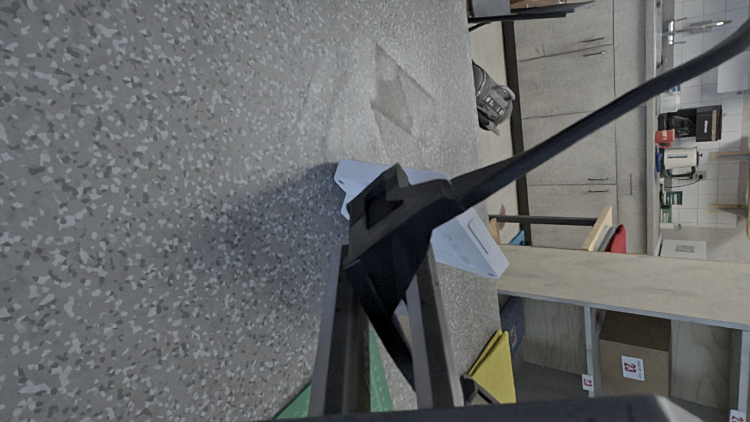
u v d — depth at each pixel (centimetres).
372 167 26.4
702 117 272.0
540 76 293.8
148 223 19.3
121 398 18.6
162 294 19.9
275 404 25.4
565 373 190.0
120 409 18.6
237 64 22.8
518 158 9.2
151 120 19.3
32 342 16.1
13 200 15.5
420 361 8.9
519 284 153.2
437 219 9.5
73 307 17.1
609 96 273.9
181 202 20.5
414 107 37.0
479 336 49.2
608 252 165.1
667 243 317.7
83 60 17.2
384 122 33.5
